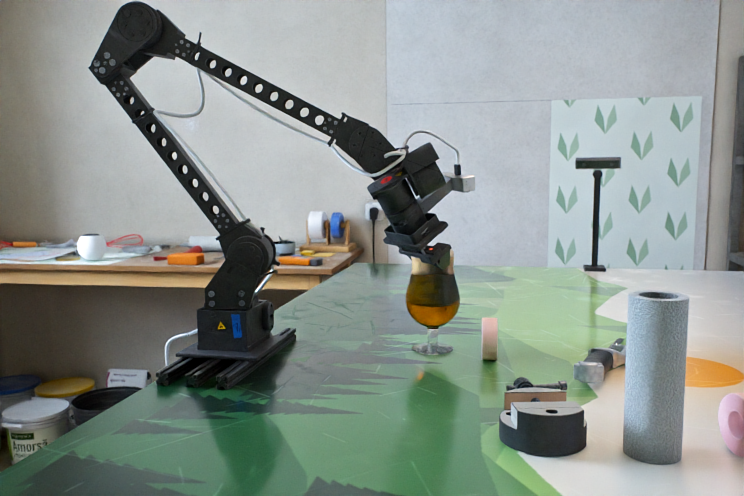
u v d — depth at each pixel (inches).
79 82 117.34
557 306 61.33
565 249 106.52
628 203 103.96
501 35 103.98
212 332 44.41
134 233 119.32
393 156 43.14
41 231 122.45
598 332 52.11
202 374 40.92
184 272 96.02
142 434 33.68
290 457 30.83
